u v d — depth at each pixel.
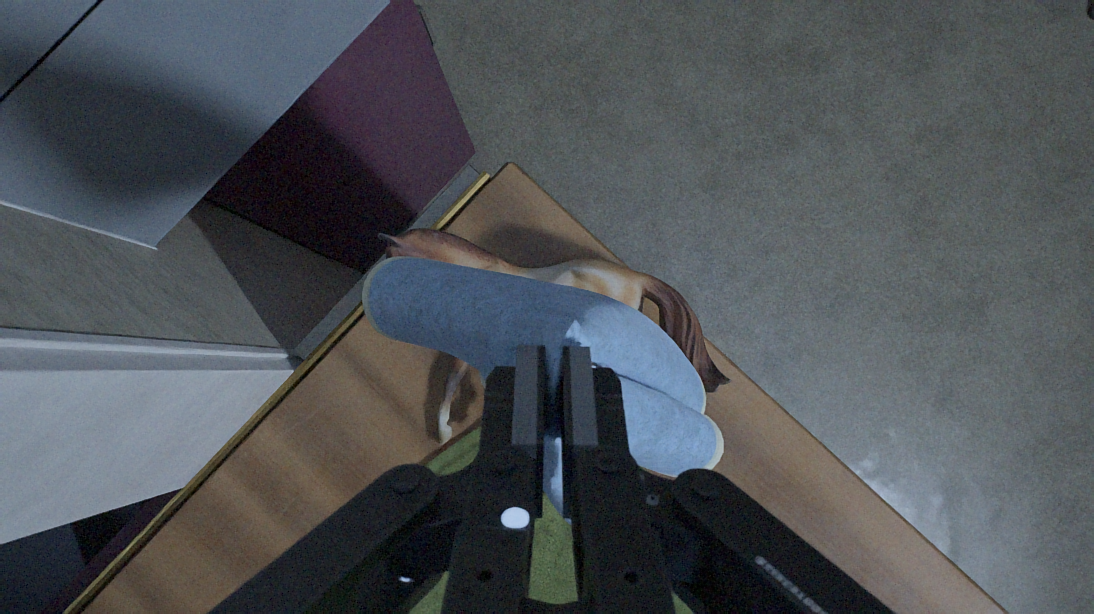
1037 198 1.498
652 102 1.535
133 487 0.496
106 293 0.422
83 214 0.478
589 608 0.133
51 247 0.417
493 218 0.594
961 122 1.514
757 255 1.505
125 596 0.579
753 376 1.487
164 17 0.412
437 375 0.585
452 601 0.126
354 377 0.587
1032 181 1.501
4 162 0.399
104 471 0.437
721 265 1.506
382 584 0.158
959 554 1.451
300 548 0.140
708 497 0.151
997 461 1.462
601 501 0.150
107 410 0.382
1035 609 1.440
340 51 0.573
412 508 0.148
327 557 0.139
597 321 0.223
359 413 0.585
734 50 1.539
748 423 0.576
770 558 0.140
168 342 0.429
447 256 0.547
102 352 0.364
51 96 0.391
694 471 0.157
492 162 1.535
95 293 0.410
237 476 0.584
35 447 0.351
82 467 0.409
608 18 1.551
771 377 1.486
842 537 0.568
